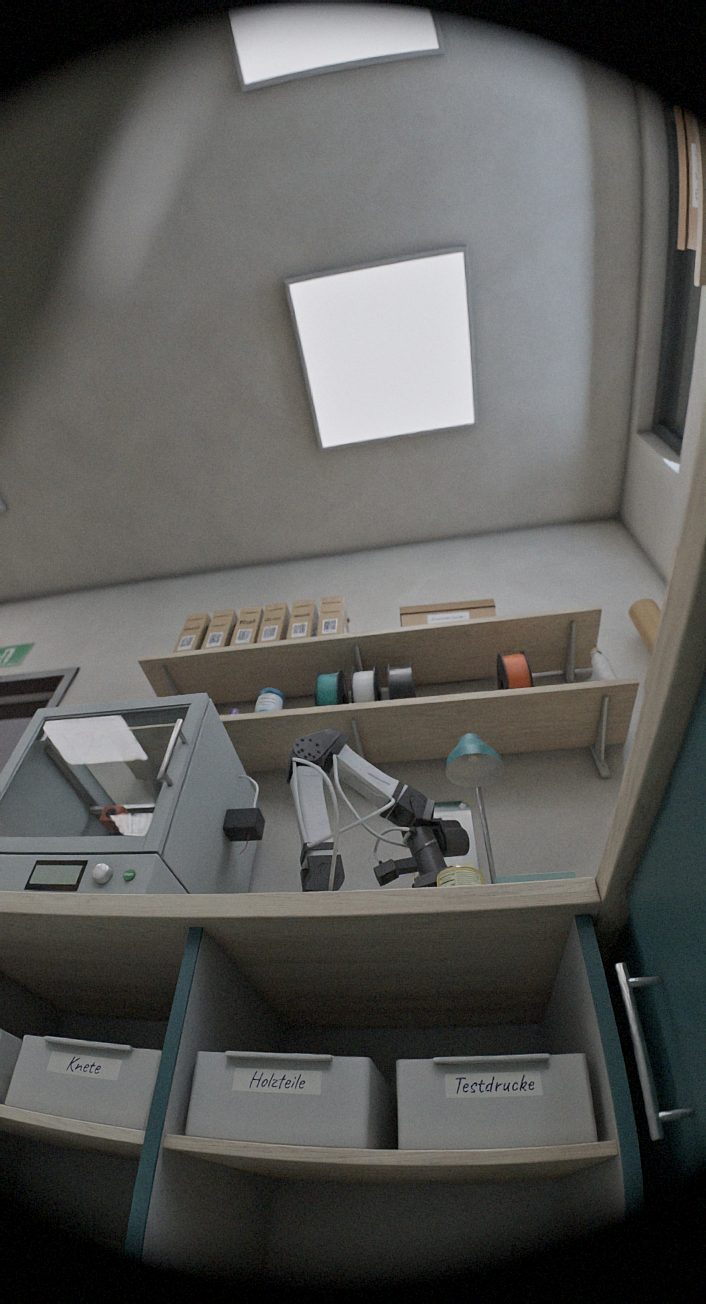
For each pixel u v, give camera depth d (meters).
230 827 1.172
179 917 0.754
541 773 1.461
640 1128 0.619
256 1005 0.928
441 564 2.307
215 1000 0.773
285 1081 0.623
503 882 0.745
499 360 1.962
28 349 0.052
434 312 1.850
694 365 1.509
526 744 1.485
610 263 1.720
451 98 1.454
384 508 2.374
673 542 1.838
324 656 1.724
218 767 1.193
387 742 1.513
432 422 2.099
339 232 1.730
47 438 2.248
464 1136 0.555
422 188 1.630
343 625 1.786
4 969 1.003
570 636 1.610
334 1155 0.541
